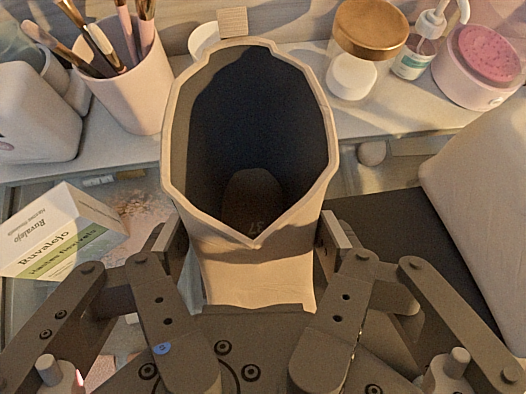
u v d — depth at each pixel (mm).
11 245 208
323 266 137
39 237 210
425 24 284
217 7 318
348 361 61
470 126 229
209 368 60
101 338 98
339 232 127
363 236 299
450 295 88
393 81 359
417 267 100
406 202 309
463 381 68
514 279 221
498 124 199
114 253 301
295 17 343
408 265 103
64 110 297
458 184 253
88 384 255
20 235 211
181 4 307
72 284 94
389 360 263
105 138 342
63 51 224
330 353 63
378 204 309
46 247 219
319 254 145
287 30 361
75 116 319
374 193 312
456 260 289
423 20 285
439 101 350
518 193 197
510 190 203
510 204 206
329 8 334
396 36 262
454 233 280
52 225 213
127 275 102
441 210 286
